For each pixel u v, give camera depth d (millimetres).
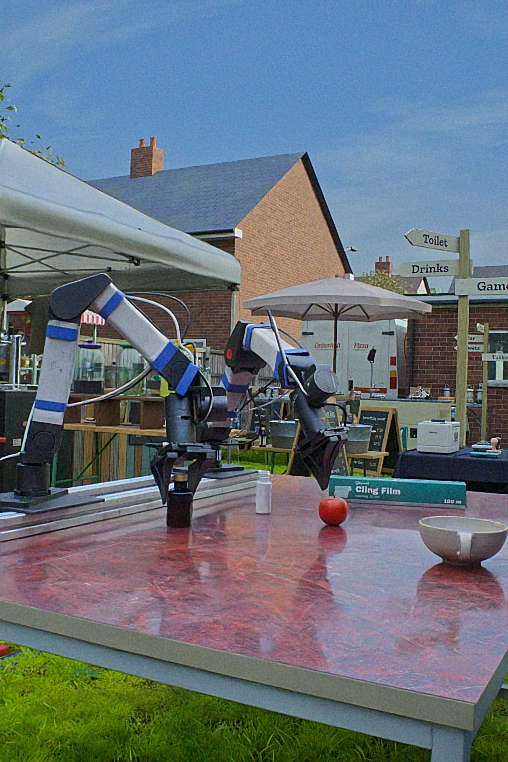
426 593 1028
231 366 1810
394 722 708
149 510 1636
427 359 12294
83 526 1431
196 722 2189
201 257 6461
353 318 11339
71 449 5330
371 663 758
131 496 1583
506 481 2962
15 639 939
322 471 1544
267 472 1645
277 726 2168
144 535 1367
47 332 1422
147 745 2059
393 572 1143
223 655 786
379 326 14160
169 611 914
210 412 1491
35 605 918
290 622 886
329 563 1192
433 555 1269
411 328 12339
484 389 9660
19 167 5868
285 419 6742
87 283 1423
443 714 677
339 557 1236
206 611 919
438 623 895
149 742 2074
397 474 3174
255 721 2236
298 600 979
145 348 1466
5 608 934
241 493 1938
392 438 7554
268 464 9440
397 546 1335
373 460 7431
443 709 677
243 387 1877
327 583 1069
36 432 1413
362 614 925
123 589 1005
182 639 815
